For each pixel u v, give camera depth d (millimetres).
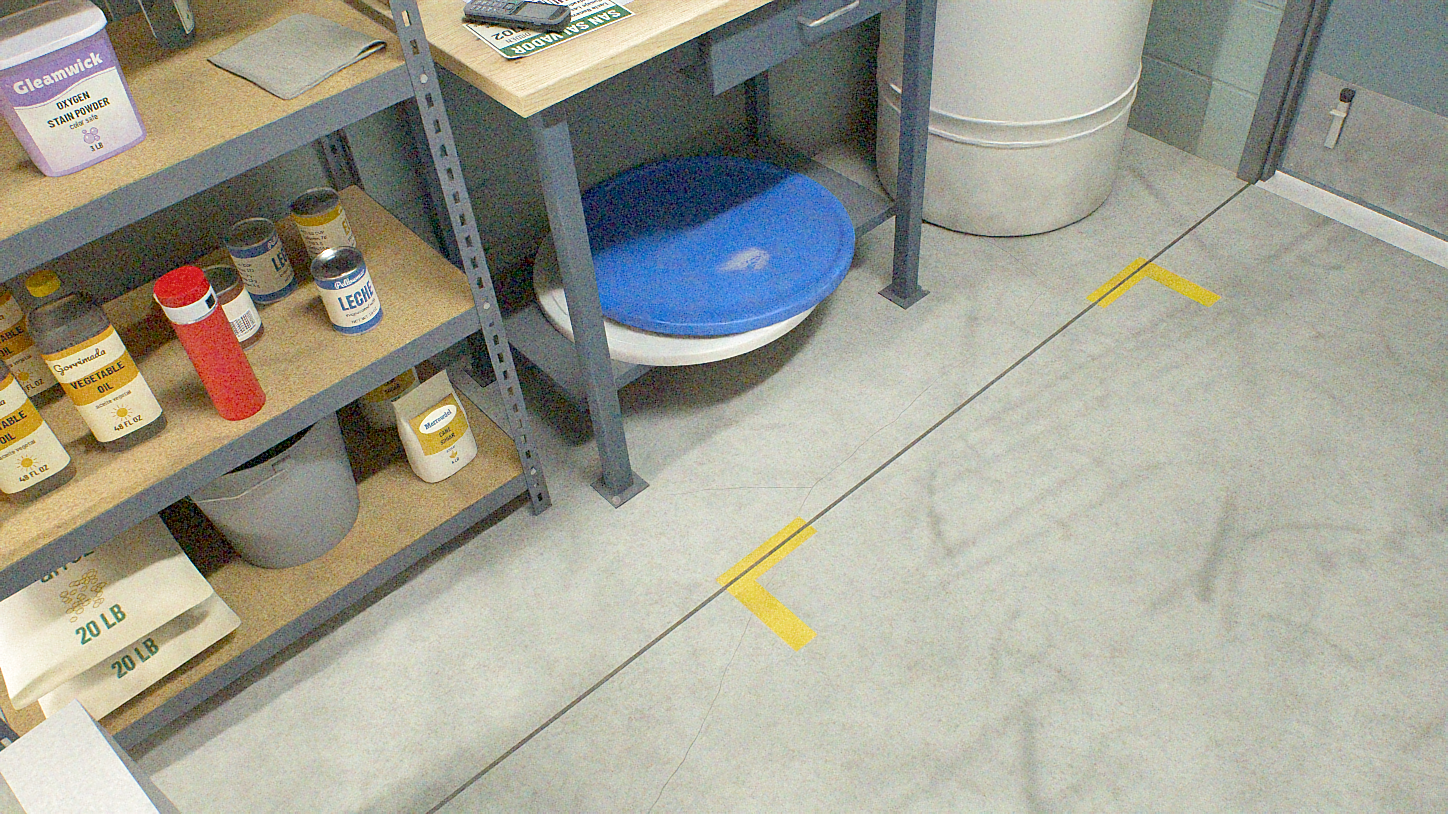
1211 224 2528
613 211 2279
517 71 1481
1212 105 2613
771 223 2237
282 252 1711
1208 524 1939
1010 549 1930
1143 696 1717
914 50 2004
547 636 1866
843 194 2355
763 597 1893
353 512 1896
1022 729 1693
